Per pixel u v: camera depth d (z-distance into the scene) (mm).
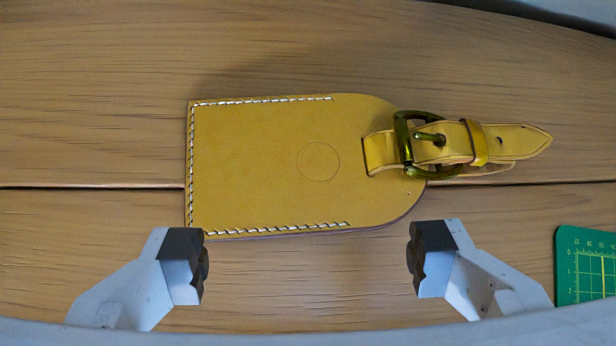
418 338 67
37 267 141
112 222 154
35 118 164
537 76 221
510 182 190
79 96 172
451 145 162
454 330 69
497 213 182
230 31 197
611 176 203
